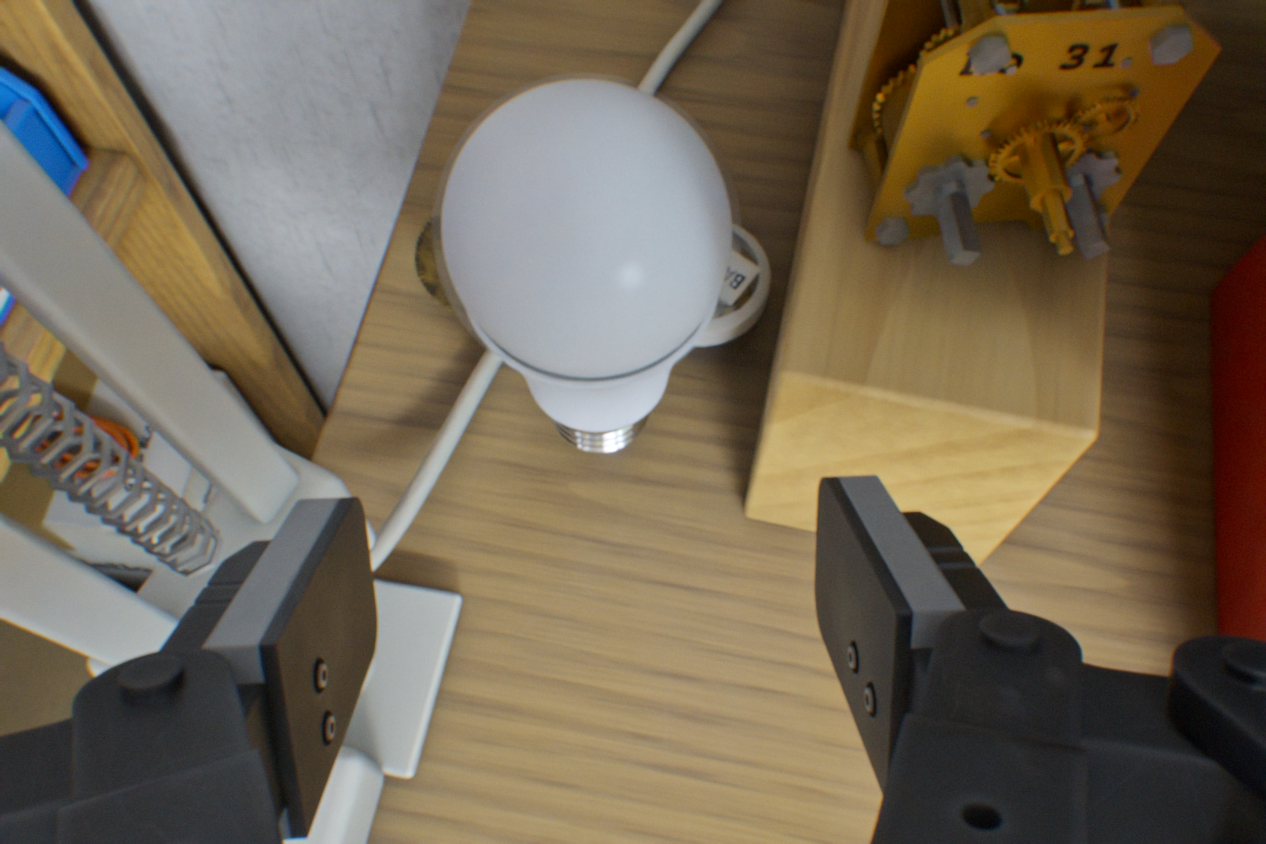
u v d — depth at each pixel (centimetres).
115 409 75.1
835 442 22.8
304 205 64.0
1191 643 9.4
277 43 52.0
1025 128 19.4
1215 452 28.5
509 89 33.8
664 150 18.9
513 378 29.4
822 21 35.3
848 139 23.1
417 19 48.9
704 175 19.5
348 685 12.4
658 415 29.1
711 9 34.3
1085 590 27.3
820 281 21.7
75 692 74.8
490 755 25.2
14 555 13.8
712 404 29.2
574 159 18.3
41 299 12.4
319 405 90.5
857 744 25.5
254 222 66.7
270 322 78.4
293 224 66.1
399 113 54.9
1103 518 28.1
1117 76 18.4
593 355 19.8
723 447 28.7
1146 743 8.9
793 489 25.5
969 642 9.4
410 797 24.8
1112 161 20.3
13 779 8.8
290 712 10.2
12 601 14.1
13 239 11.6
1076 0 18.7
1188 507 28.3
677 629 26.6
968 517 24.8
